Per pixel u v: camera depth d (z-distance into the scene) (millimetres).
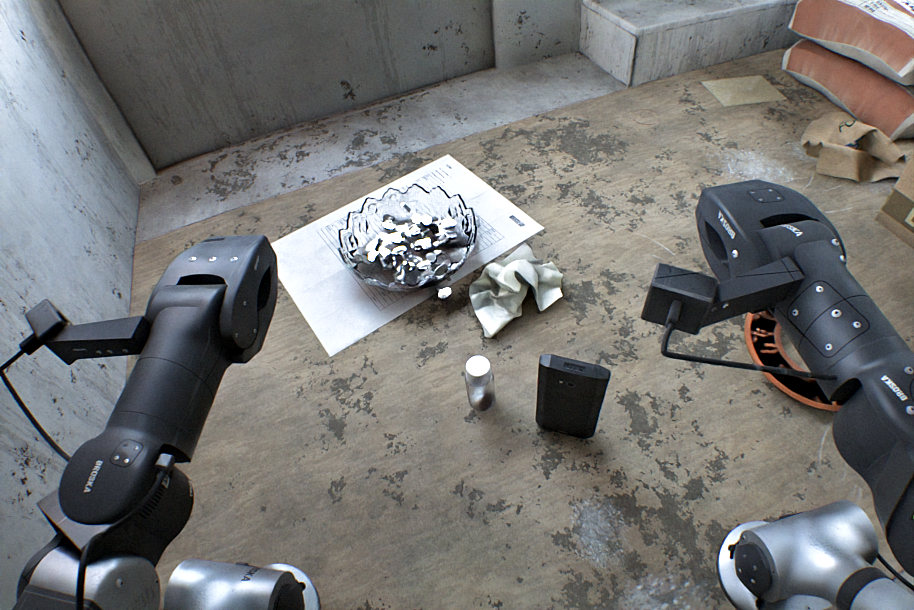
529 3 1142
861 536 390
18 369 505
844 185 866
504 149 1024
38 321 374
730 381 647
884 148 830
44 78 755
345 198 971
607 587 510
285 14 989
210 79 1033
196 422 355
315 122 1168
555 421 604
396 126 1120
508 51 1211
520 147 1023
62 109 797
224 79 1044
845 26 920
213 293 392
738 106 1054
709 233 444
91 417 615
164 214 1002
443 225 851
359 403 681
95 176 860
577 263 805
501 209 906
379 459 627
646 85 1137
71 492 288
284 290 830
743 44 1166
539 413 608
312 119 1184
